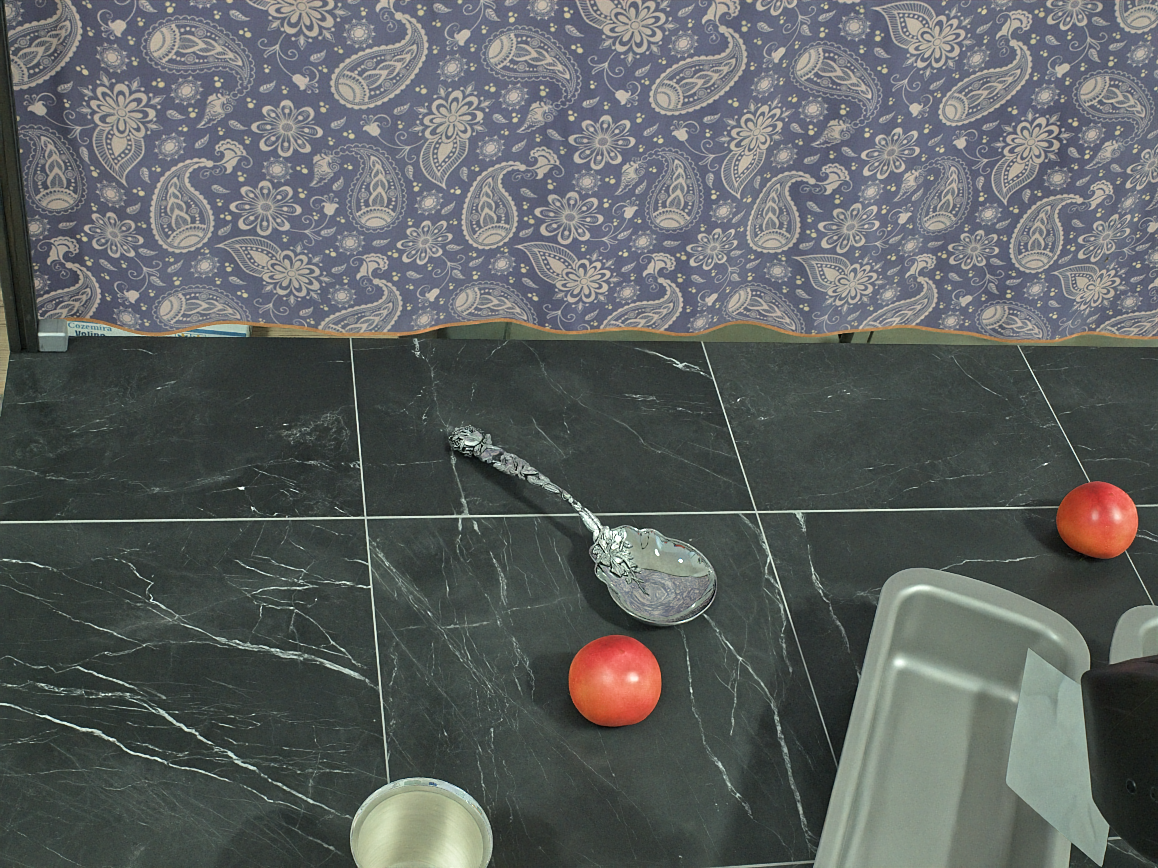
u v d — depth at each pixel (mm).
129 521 1006
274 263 1119
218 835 855
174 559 989
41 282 1099
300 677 939
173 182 1048
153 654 935
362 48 997
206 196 1069
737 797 926
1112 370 1282
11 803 849
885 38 1060
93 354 1111
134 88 988
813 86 1093
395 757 909
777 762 949
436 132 1055
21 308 1077
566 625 1000
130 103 996
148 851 841
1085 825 703
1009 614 982
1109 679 634
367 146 1051
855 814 925
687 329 1222
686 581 1038
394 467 1077
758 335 1633
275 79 1012
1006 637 989
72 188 1051
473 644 978
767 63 1058
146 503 1019
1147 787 618
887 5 1043
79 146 1027
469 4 995
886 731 977
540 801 903
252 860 848
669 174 1119
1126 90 1120
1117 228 1221
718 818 913
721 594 1040
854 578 1069
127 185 1041
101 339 1123
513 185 1114
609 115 1069
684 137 1098
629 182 1115
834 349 1245
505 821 890
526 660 975
